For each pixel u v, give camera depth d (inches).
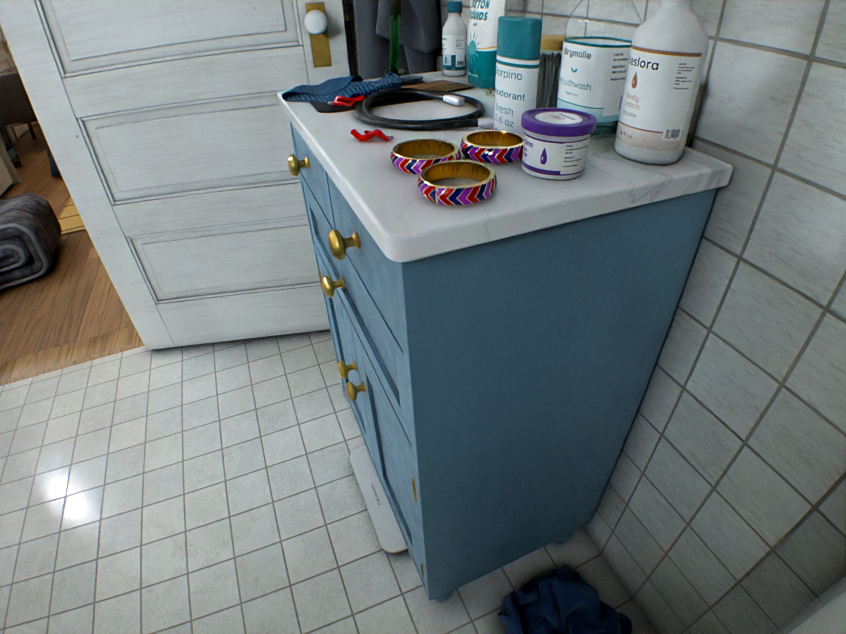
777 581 20.87
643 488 30.02
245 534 39.83
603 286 18.90
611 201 15.64
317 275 57.12
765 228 17.84
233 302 57.14
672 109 15.84
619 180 16.07
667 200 17.55
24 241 74.12
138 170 45.68
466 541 27.93
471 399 19.55
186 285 54.88
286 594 35.61
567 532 34.98
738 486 22.31
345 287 29.36
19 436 48.44
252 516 41.27
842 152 14.19
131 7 36.75
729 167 17.35
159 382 55.53
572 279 17.83
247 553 38.40
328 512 41.58
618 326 21.08
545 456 25.52
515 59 17.65
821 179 15.16
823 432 17.34
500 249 15.45
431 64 40.91
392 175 16.93
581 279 18.06
